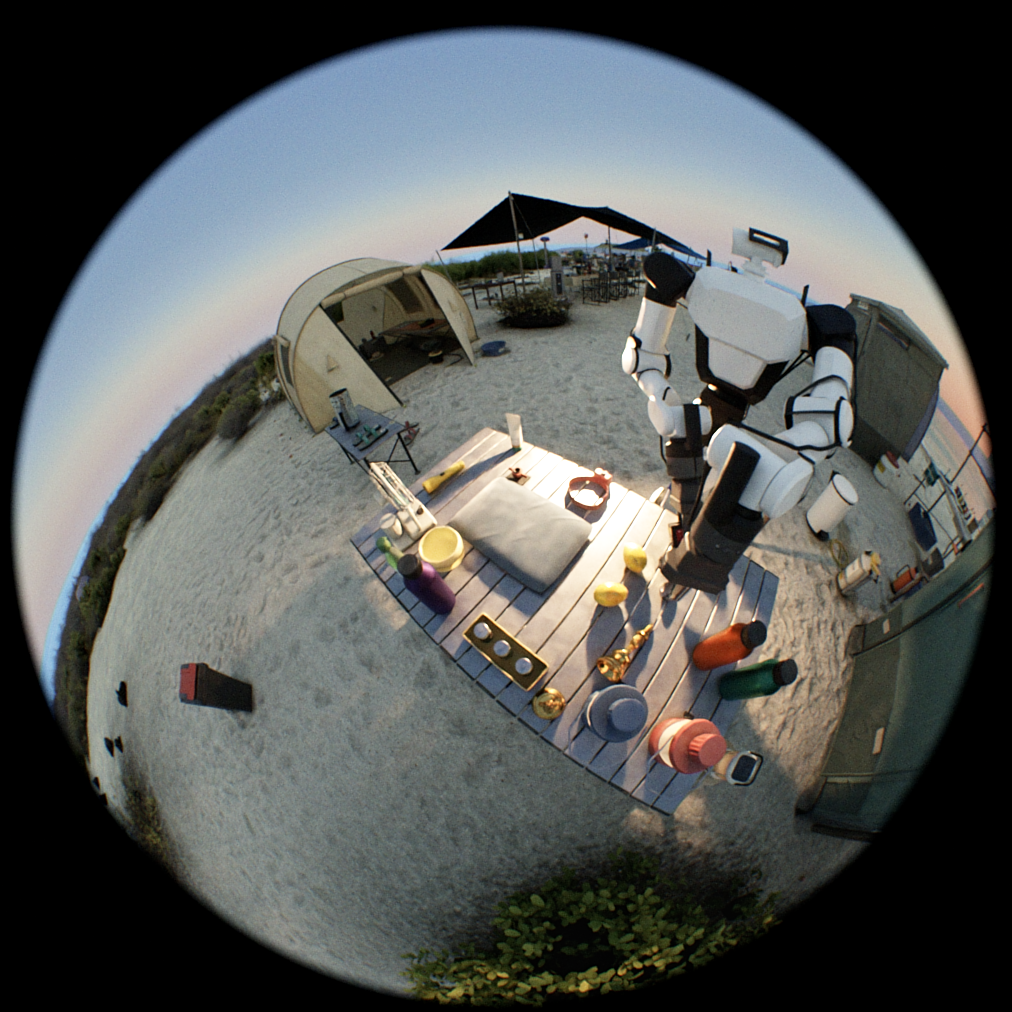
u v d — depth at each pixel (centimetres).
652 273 42.4
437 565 69.7
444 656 125.9
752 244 20.3
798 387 244.3
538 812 73.6
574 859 54.1
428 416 265.4
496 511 79.9
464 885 47.2
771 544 126.6
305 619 146.2
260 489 254.7
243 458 334.2
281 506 223.4
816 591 98.4
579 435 211.6
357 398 278.5
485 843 64.6
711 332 40.1
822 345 21.8
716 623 52.3
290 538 193.5
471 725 103.6
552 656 56.4
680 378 258.8
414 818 73.6
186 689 66.4
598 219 334.4
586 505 77.6
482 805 78.2
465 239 485.1
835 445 20.1
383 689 117.2
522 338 383.7
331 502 210.5
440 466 100.6
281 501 228.6
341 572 165.3
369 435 176.8
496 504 81.7
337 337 236.5
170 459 499.4
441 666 122.9
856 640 63.3
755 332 32.0
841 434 19.2
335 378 258.7
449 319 309.0
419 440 240.7
